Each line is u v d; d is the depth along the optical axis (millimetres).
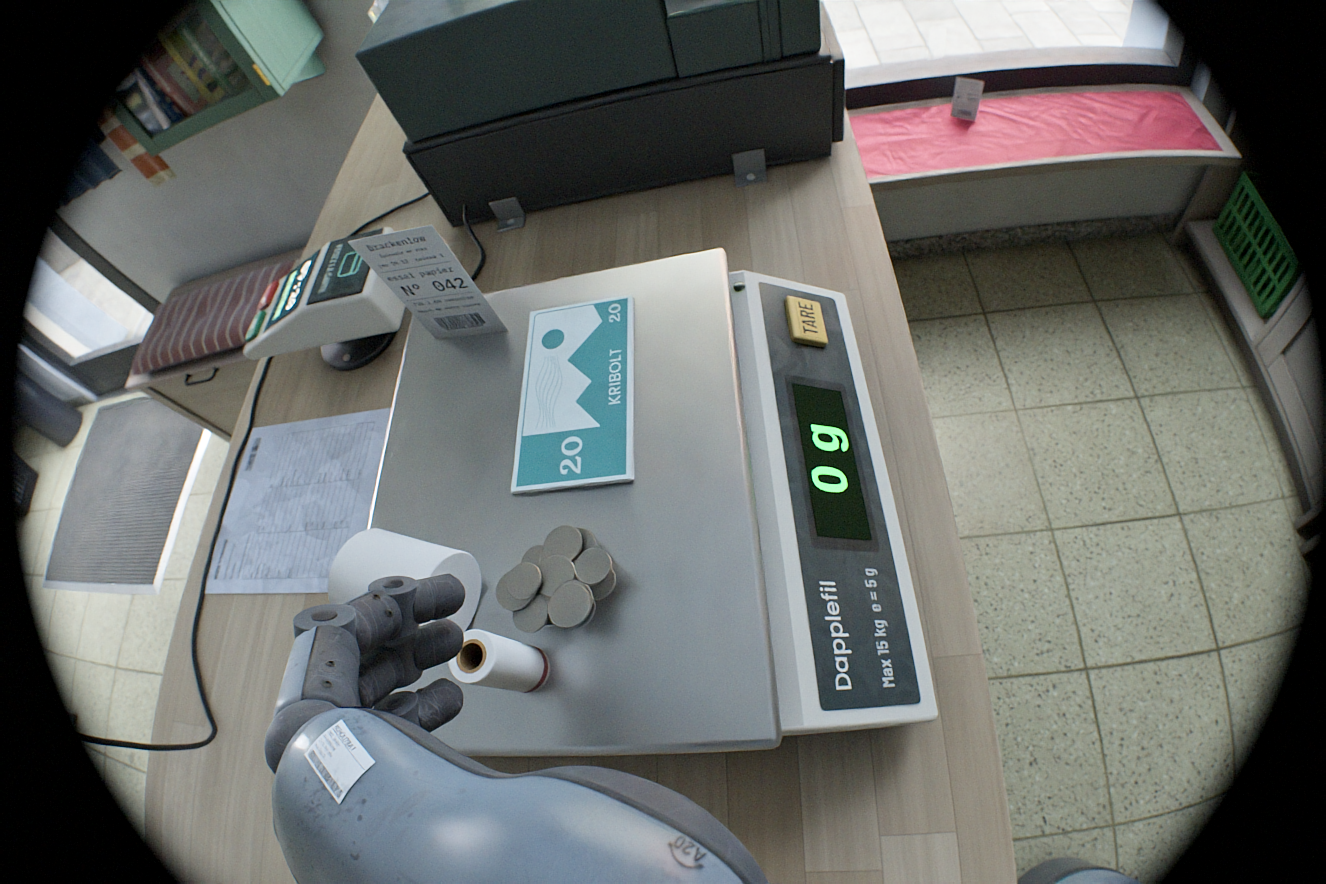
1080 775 971
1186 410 1224
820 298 402
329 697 119
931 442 387
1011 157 1097
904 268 1575
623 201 565
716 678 257
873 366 422
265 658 422
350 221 664
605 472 311
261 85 864
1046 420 1295
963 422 1339
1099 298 1403
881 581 309
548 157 526
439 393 371
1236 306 1201
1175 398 1243
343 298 458
